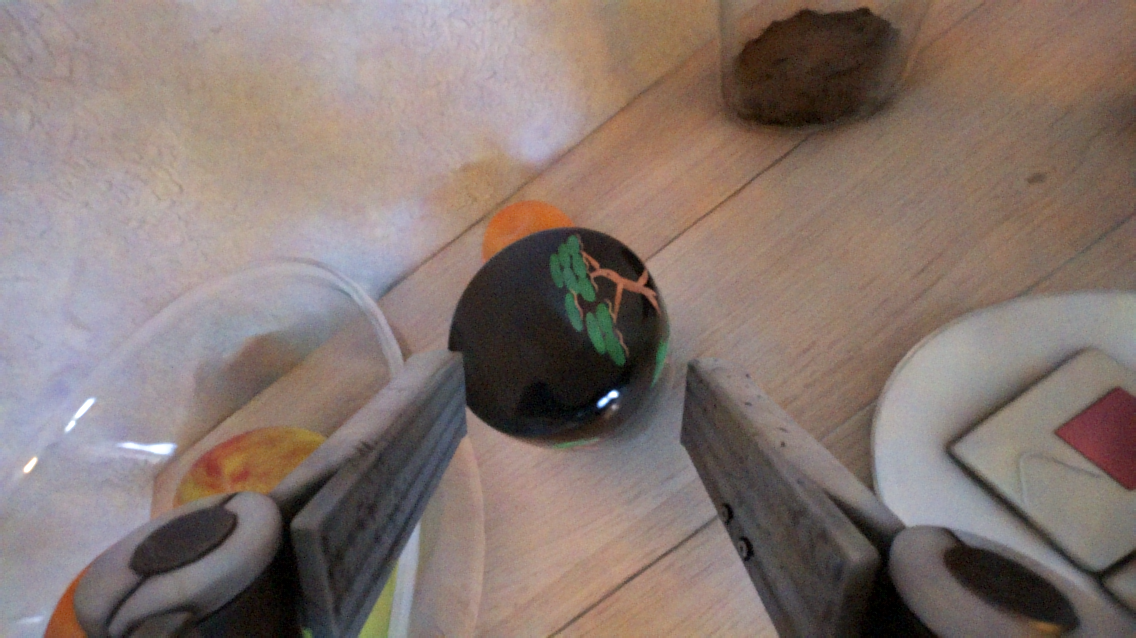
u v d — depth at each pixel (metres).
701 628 0.147
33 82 0.160
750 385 0.084
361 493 0.055
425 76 0.228
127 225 0.207
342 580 0.051
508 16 0.228
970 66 0.204
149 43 0.168
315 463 0.057
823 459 0.059
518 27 0.234
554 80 0.268
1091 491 0.116
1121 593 0.108
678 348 0.197
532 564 0.178
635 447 0.184
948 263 0.169
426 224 0.295
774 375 0.175
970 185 0.179
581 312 0.127
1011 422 0.127
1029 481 0.121
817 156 0.215
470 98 0.249
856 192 0.198
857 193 0.197
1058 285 0.152
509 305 0.139
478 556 0.145
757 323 0.188
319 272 0.160
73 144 0.177
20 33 0.150
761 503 0.061
